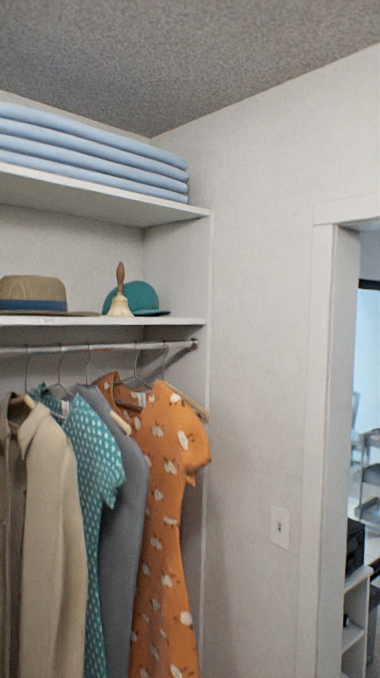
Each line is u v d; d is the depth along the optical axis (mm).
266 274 1361
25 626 1169
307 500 1261
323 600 1264
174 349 1643
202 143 1544
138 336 1751
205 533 1572
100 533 1254
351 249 1246
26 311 1118
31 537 1133
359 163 1143
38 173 1116
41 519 1089
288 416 1316
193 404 1366
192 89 1351
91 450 1097
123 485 1161
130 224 1689
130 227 1718
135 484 1138
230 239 1462
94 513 1111
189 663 1265
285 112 1299
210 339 1530
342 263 1221
